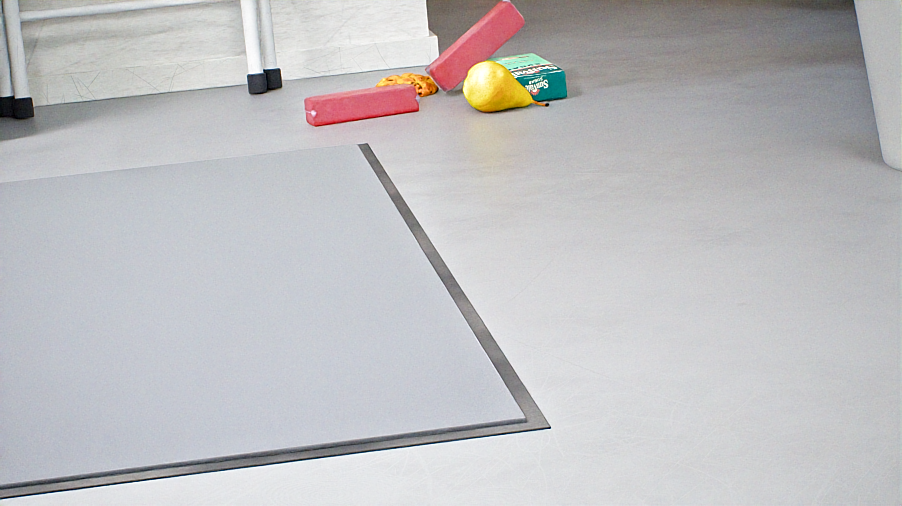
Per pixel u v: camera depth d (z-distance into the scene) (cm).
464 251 204.8
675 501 133.7
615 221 211.9
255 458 148.3
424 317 180.0
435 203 227.6
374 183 238.1
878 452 139.4
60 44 319.6
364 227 216.3
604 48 329.6
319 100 280.7
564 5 386.9
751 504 132.1
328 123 281.8
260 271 201.3
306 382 164.1
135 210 234.5
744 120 259.9
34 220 233.8
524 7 389.0
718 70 299.2
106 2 319.2
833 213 207.4
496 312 181.8
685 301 180.1
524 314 180.4
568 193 226.8
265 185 242.2
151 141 281.1
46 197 246.2
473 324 177.9
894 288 178.6
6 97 310.1
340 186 238.0
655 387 157.3
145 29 321.0
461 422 151.1
